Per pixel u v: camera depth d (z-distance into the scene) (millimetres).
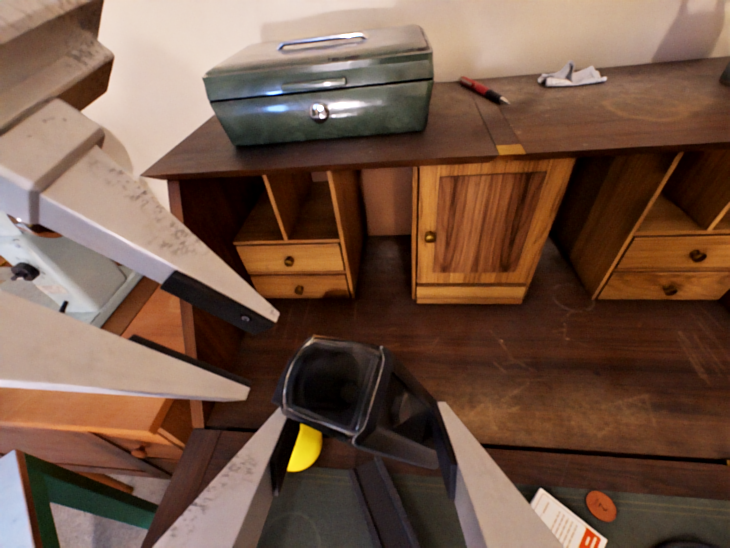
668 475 352
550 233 658
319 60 325
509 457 380
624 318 498
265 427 112
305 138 381
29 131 70
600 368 445
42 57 74
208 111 586
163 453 572
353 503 364
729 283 476
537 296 546
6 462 473
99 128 80
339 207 461
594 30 455
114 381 70
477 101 423
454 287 528
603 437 385
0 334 60
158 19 496
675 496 338
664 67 440
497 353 478
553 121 352
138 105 591
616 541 319
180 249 87
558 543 73
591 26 452
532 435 394
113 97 585
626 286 499
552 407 415
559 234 637
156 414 462
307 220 539
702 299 504
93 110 606
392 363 88
